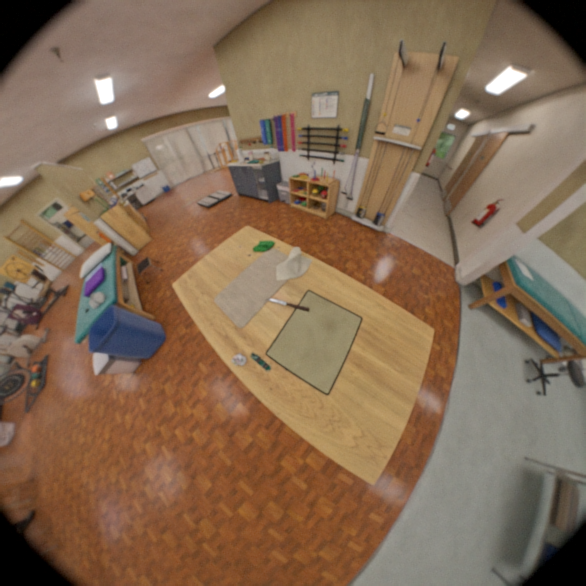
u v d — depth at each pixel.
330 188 1.829
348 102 1.021
